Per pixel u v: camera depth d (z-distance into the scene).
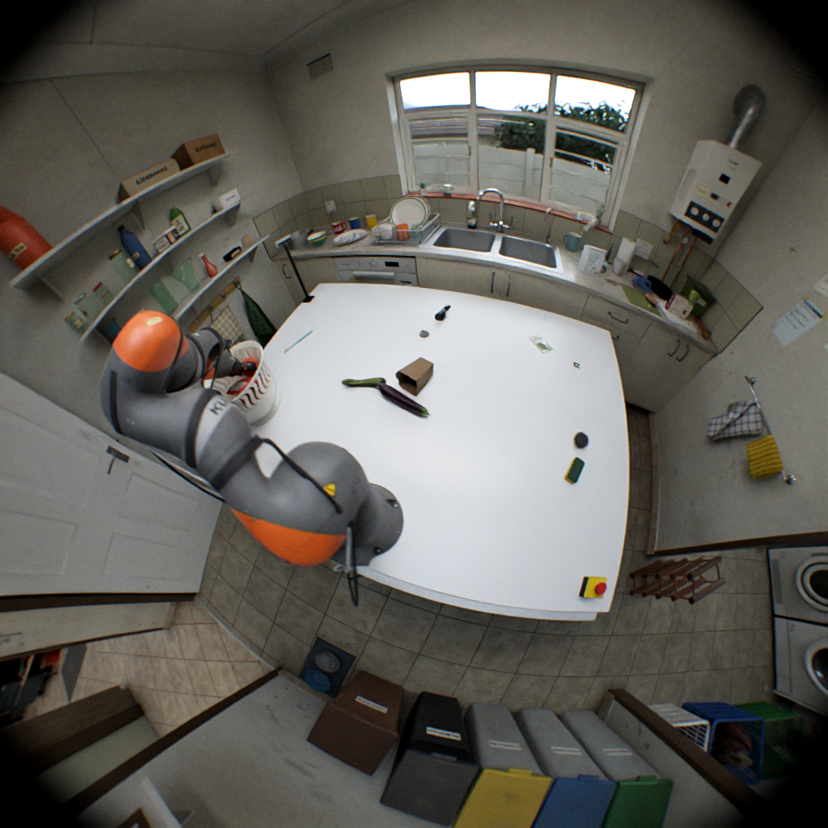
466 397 0.912
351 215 1.633
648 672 0.492
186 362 0.369
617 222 0.910
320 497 0.350
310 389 1.011
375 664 0.905
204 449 0.276
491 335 1.060
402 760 0.284
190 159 0.481
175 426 0.256
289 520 0.322
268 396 0.873
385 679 0.841
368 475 0.801
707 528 0.561
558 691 0.627
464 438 0.833
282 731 0.374
